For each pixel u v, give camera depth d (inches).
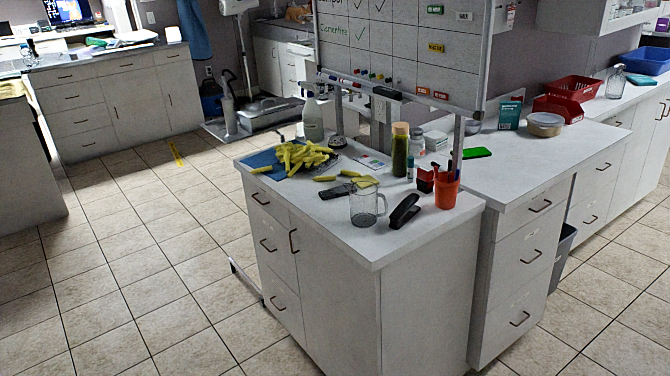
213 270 106.34
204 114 197.41
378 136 73.29
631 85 94.28
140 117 171.53
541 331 84.42
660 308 87.57
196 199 136.90
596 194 95.64
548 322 86.22
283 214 66.19
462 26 50.49
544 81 91.86
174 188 144.08
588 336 82.73
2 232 124.85
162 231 122.47
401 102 59.38
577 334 83.29
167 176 152.03
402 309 56.13
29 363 85.25
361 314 56.31
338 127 78.88
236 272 105.17
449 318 64.38
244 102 218.18
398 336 57.84
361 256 49.85
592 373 75.93
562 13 78.19
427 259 55.47
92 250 116.62
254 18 208.51
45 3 214.57
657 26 146.52
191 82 178.37
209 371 81.10
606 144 70.30
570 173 65.13
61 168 163.17
